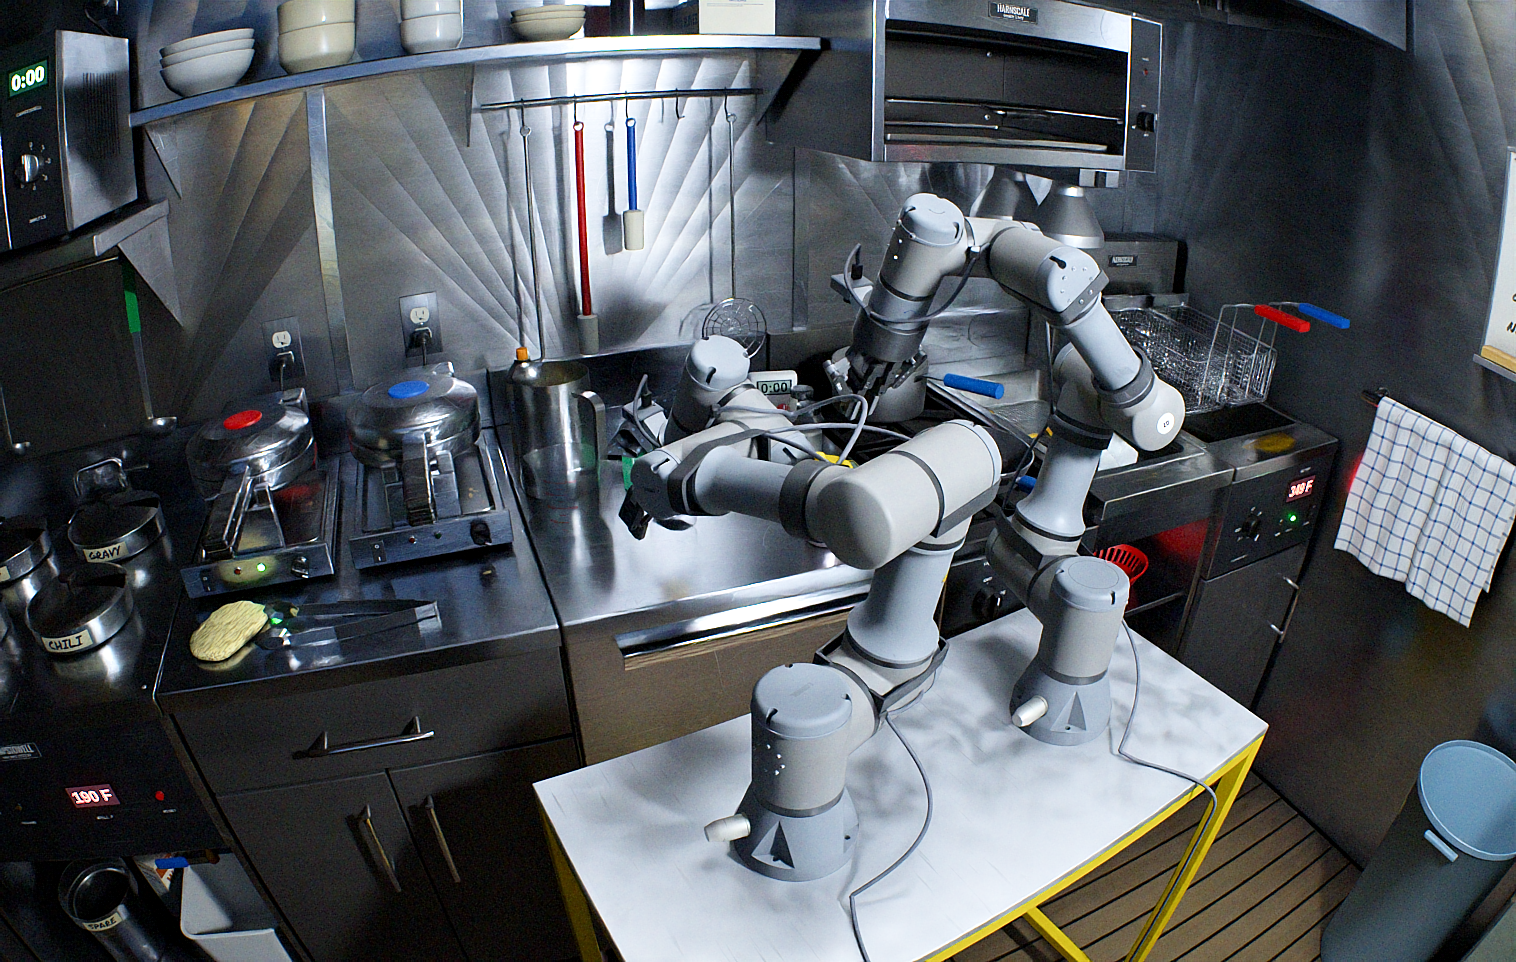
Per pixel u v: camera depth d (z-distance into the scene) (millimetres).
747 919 768
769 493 723
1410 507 1356
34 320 1149
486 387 1552
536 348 1581
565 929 1331
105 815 915
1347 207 1436
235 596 1069
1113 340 809
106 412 1284
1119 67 1339
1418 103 1183
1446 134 1144
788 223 1659
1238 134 1663
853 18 1183
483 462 1346
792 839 795
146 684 881
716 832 811
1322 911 1471
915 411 1610
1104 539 1394
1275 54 1485
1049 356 948
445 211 1408
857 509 645
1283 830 1717
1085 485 992
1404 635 1459
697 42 1205
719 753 981
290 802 1027
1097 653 933
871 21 1140
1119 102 1366
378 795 1076
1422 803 1129
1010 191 1611
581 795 915
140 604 1033
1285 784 1814
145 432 1240
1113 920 1566
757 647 1203
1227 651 1716
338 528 1246
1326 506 1648
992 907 768
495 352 1554
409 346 1484
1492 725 1223
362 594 1090
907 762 963
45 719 809
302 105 1224
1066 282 741
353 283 1396
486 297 1504
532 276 1520
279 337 1375
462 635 1019
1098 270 745
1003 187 1616
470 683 1056
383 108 1285
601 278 1571
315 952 1160
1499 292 1120
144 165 1142
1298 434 1586
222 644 949
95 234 858
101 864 1197
